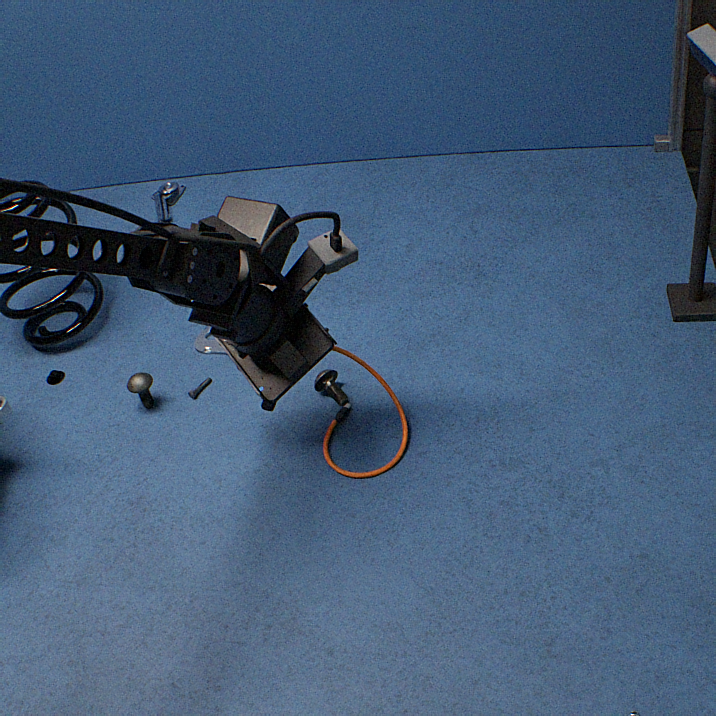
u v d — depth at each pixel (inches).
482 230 51.41
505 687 34.57
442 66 52.16
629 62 51.85
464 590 37.27
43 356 47.74
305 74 52.39
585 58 51.73
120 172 56.85
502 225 51.59
